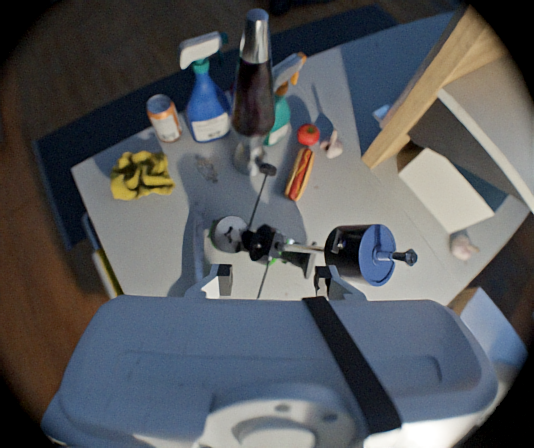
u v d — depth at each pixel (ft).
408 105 1.587
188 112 1.894
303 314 0.443
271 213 2.064
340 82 2.554
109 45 6.479
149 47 6.481
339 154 2.273
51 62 6.248
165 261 1.902
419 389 0.311
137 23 6.807
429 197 2.074
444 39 1.198
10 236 4.709
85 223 2.219
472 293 2.196
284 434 0.294
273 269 1.924
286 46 6.683
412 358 0.367
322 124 2.368
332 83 2.542
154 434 0.276
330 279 0.582
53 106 5.758
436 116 1.541
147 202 2.041
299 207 2.093
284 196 2.117
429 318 0.425
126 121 5.668
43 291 4.431
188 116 1.927
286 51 6.617
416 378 0.337
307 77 2.549
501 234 2.117
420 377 0.338
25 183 5.088
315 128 2.173
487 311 2.109
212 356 0.373
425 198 2.117
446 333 0.392
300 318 0.435
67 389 0.309
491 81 1.412
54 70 6.148
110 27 6.736
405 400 0.271
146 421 0.284
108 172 2.107
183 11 7.037
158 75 6.160
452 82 1.365
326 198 2.131
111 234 1.943
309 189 2.149
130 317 0.433
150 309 0.451
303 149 2.161
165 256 1.914
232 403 0.283
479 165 1.444
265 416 0.290
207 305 0.462
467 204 1.790
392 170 2.252
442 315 0.426
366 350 0.376
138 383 0.327
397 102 1.691
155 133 2.248
